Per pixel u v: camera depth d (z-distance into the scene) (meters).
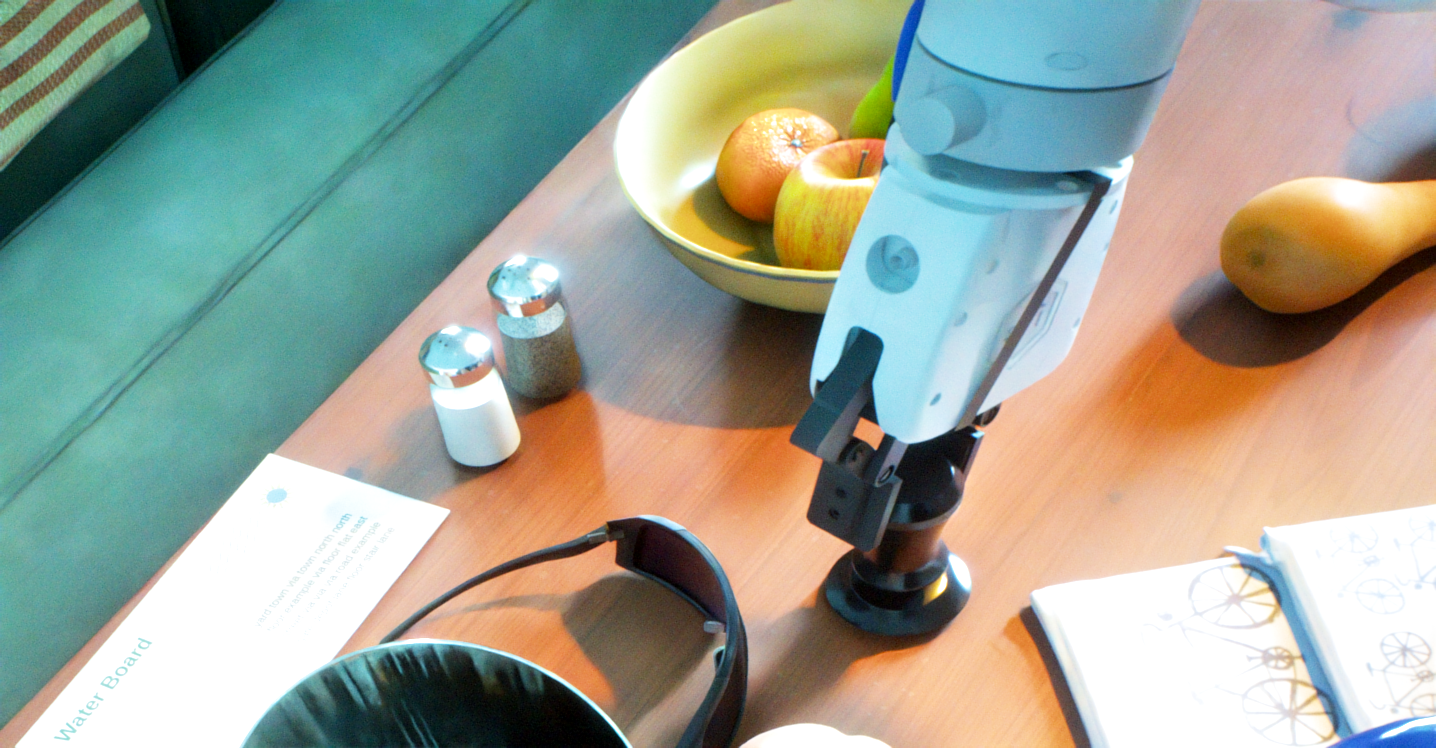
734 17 0.922
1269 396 0.708
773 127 0.783
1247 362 0.720
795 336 0.786
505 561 0.751
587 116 1.013
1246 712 0.626
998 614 0.680
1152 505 0.692
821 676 0.683
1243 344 0.726
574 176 0.880
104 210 0.881
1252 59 0.817
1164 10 0.439
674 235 0.736
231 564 0.784
